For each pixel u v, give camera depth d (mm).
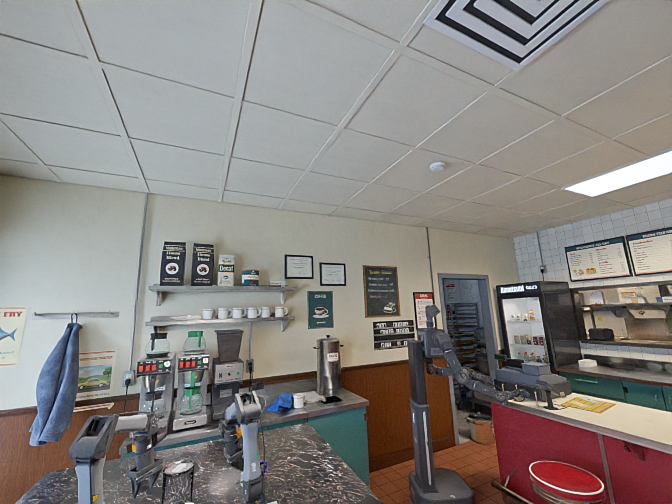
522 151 2143
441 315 3841
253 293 2854
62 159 2040
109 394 2245
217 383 2146
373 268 3504
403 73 1401
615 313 5928
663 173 2563
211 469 1506
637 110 1730
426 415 2360
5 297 2099
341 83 1449
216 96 1495
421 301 3725
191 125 1727
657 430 1698
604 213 3685
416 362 2452
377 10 1104
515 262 4733
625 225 3543
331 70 1369
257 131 1804
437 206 3228
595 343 3703
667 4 1119
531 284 3837
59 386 2002
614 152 2203
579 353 3814
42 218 2271
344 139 1919
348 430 2370
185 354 2137
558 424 2156
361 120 1734
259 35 1186
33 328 2132
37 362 2107
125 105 1547
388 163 2251
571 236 4055
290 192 2704
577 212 3608
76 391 2066
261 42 1217
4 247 2147
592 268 3790
